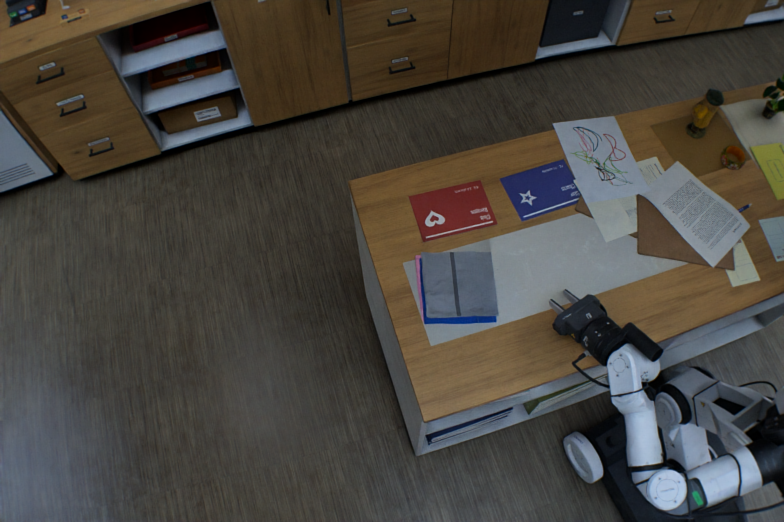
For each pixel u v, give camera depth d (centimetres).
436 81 283.6
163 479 210.8
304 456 214.8
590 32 291.6
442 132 281.4
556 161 163.6
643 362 111.3
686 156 164.3
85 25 198.6
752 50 309.2
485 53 274.8
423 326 142.7
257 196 267.4
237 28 219.4
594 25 287.3
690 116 171.3
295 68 248.7
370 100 291.7
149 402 224.7
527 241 152.3
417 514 204.4
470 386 135.7
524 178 161.1
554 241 152.2
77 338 237.4
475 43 266.7
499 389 135.1
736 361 225.7
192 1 201.7
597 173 161.1
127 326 239.7
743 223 152.3
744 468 97.1
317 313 240.9
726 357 226.7
